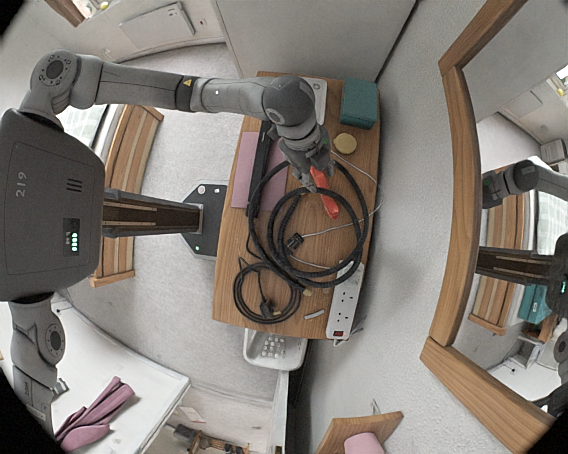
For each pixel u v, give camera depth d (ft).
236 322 1.739
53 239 0.522
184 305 4.378
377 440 0.533
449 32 0.739
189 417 3.899
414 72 1.298
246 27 1.622
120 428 1.207
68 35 2.290
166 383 3.530
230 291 1.769
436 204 1.012
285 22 1.538
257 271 1.726
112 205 1.520
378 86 2.259
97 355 3.004
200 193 3.778
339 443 0.594
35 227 0.400
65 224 0.614
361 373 1.361
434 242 0.975
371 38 1.559
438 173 1.018
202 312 4.365
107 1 2.195
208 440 3.423
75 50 3.295
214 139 4.771
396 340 1.069
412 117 1.375
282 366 2.692
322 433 1.524
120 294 4.371
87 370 2.190
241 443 3.781
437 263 0.907
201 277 4.454
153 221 2.266
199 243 3.693
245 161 1.870
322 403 2.016
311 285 1.589
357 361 1.533
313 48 1.884
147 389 2.952
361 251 1.602
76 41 2.867
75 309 4.171
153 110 4.326
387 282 1.452
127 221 1.769
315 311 1.750
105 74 0.670
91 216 0.826
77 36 2.660
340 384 1.707
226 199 1.851
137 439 1.187
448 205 0.898
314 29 1.595
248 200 1.728
